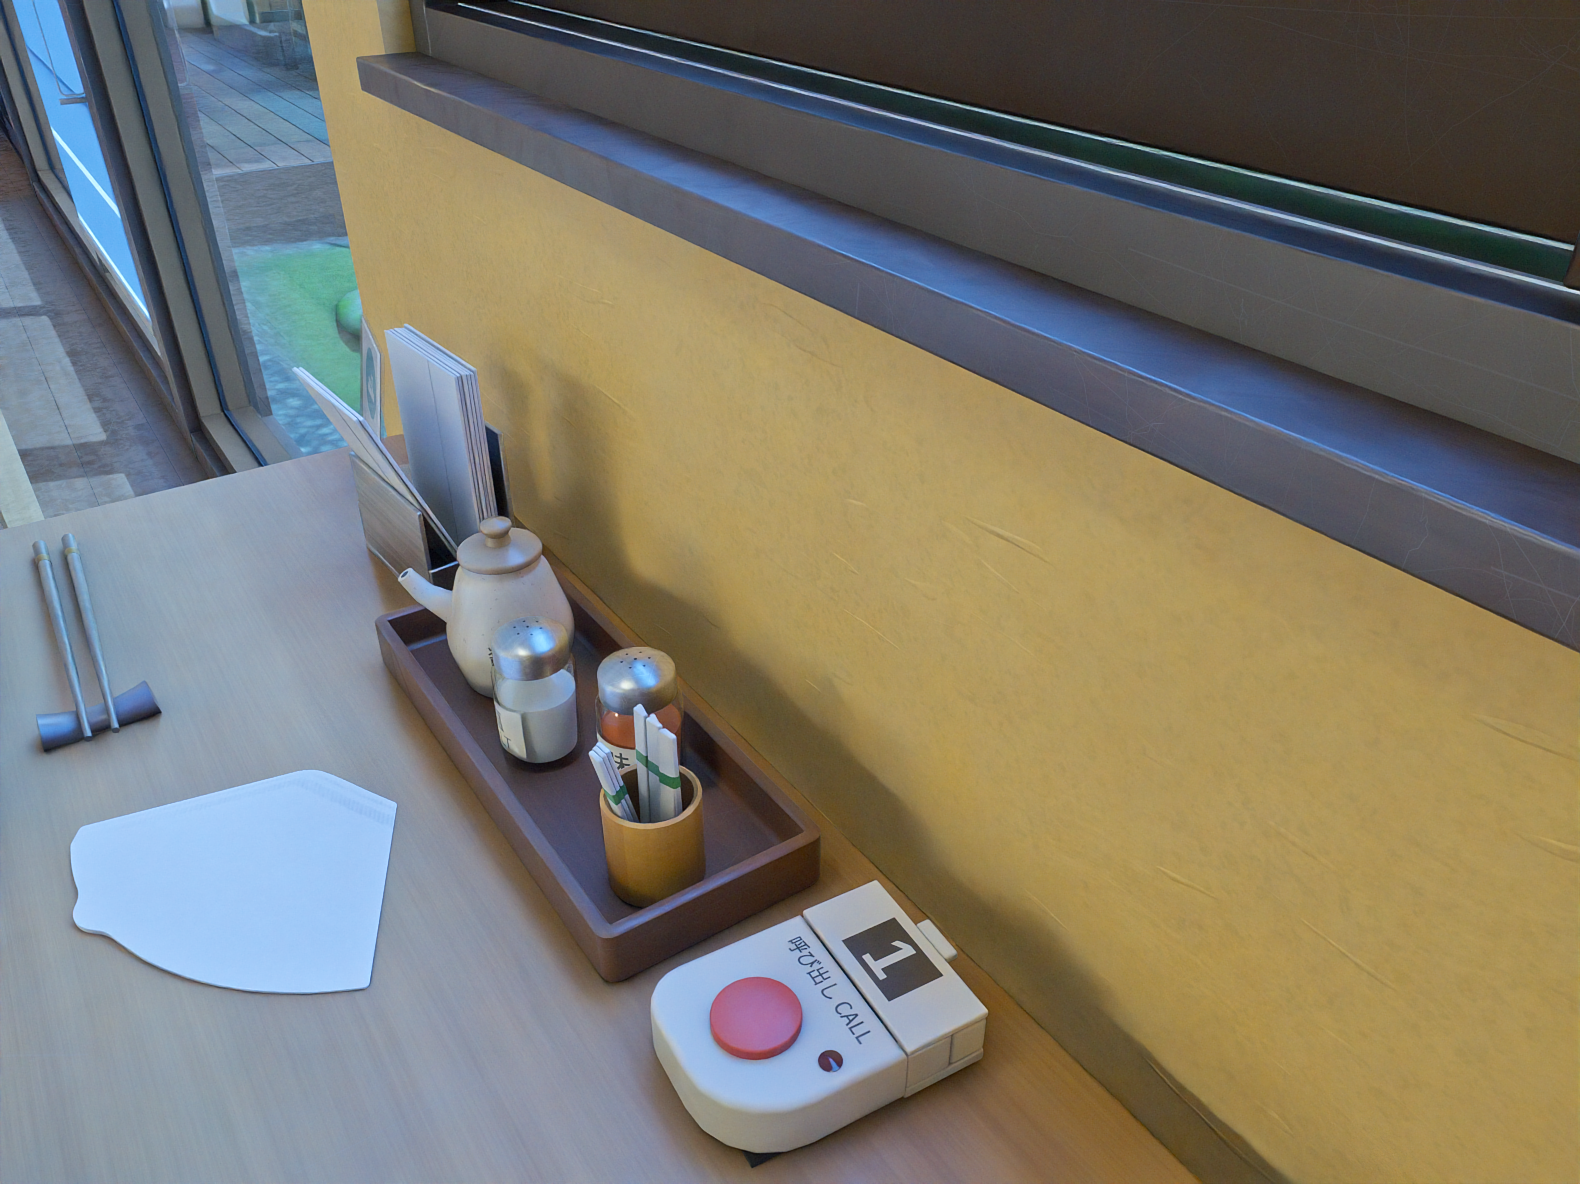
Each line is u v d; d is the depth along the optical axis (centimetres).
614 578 73.0
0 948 45.2
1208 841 37.6
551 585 55.9
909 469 44.7
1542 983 29.5
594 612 59.8
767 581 56.7
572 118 60.4
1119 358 32.5
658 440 61.9
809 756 58.5
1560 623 24.4
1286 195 35.7
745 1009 39.0
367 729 56.2
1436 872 31.0
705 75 53.8
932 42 45.9
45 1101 39.7
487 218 72.4
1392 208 34.4
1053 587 40.0
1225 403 30.0
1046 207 37.9
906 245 41.6
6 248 373.5
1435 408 29.4
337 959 44.5
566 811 50.6
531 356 73.3
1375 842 32.3
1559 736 27.2
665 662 48.7
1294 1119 38.1
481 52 70.7
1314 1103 37.2
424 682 54.9
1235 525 33.0
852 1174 37.5
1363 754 31.8
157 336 237.5
